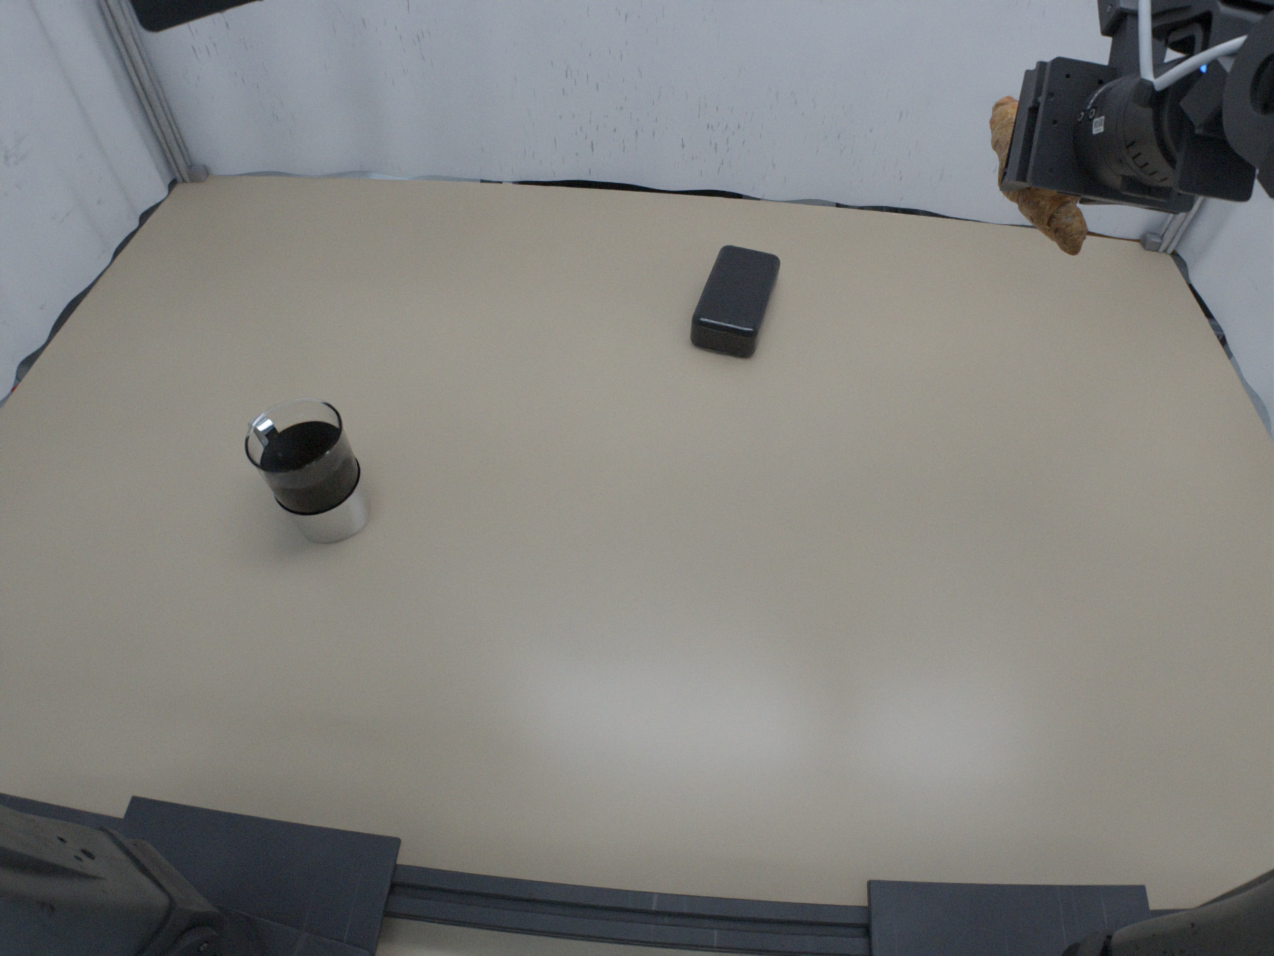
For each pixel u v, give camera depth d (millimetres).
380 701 551
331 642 578
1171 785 519
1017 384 769
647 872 485
